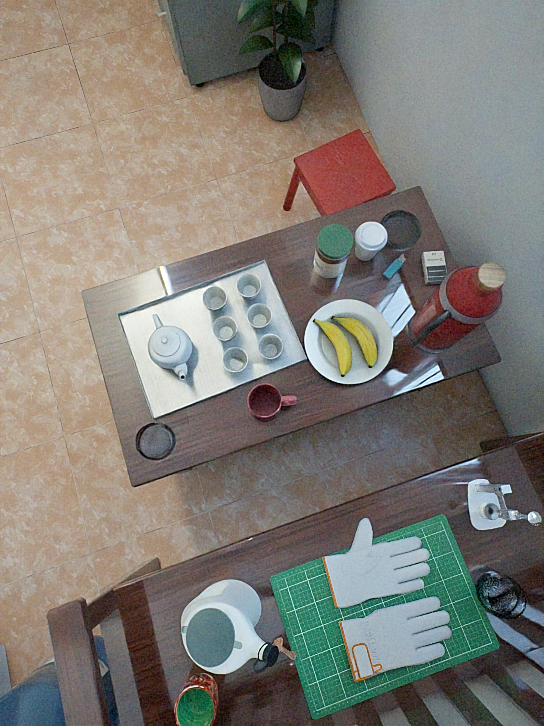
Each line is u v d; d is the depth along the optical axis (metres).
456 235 1.525
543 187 1.105
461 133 1.337
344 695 1.051
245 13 1.477
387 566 1.098
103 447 1.613
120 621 1.090
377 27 1.607
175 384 1.202
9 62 1.986
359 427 1.623
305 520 1.138
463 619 1.085
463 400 1.644
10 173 1.866
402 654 1.046
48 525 1.555
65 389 1.661
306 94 1.946
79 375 1.673
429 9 1.312
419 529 1.130
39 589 1.510
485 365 1.214
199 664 0.872
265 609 1.093
